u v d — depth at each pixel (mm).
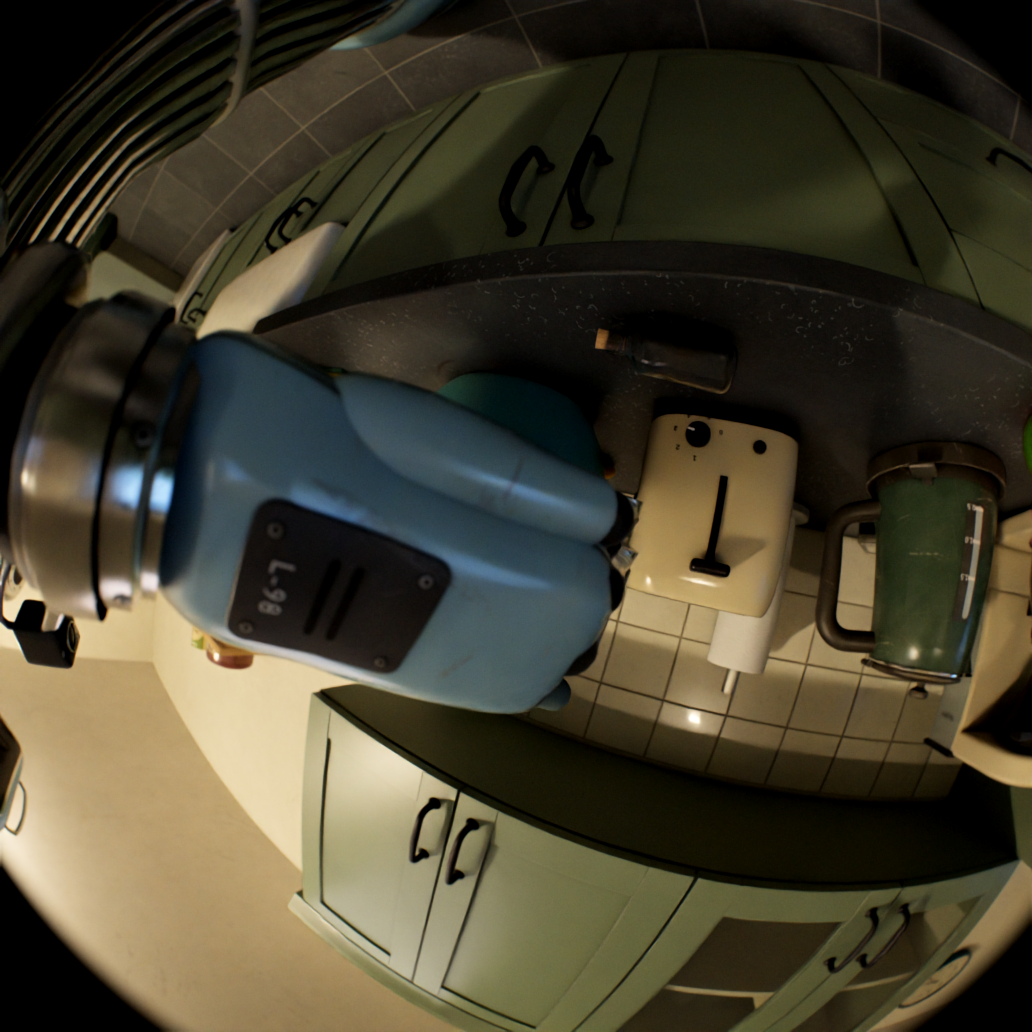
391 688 87
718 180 253
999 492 205
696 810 487
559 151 327
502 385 374
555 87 412
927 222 160
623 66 363
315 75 471
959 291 147
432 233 373
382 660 77
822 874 275
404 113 670
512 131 395
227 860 750
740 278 183
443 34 406
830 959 172
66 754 539
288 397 57
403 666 82
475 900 407
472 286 260
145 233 998
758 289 184
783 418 318
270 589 59
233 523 52
